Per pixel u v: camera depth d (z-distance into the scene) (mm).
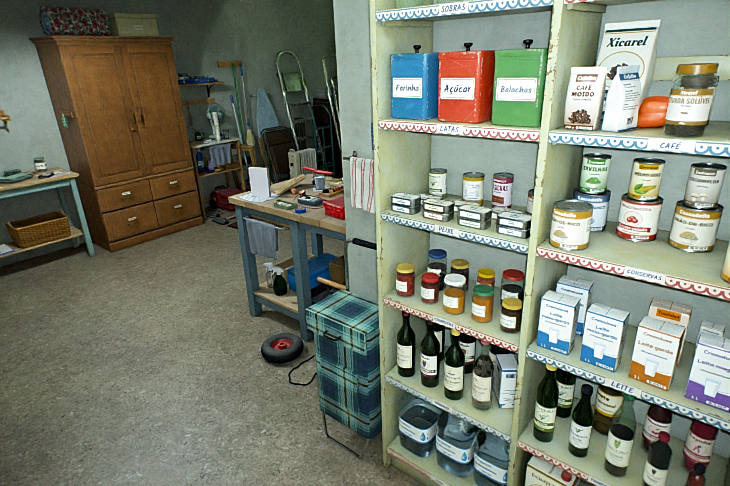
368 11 1843
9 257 4427
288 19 6268
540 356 1436
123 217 4631
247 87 5998
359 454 2188
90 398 2628
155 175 4783
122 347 3081
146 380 2754
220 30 5561
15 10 4096
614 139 1128
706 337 1193
